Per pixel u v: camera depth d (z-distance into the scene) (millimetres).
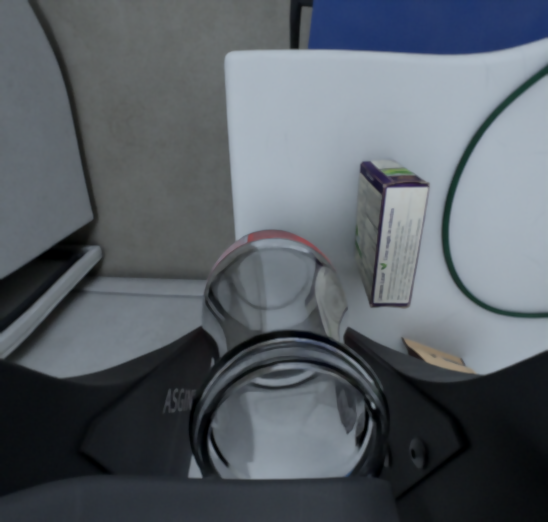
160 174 1014
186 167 998
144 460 69
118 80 893
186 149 973
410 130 230
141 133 960
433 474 57
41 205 808
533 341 307
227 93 231
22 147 738
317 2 413
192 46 843
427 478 60
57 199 870
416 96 220
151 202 1059
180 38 835
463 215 256
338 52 213
